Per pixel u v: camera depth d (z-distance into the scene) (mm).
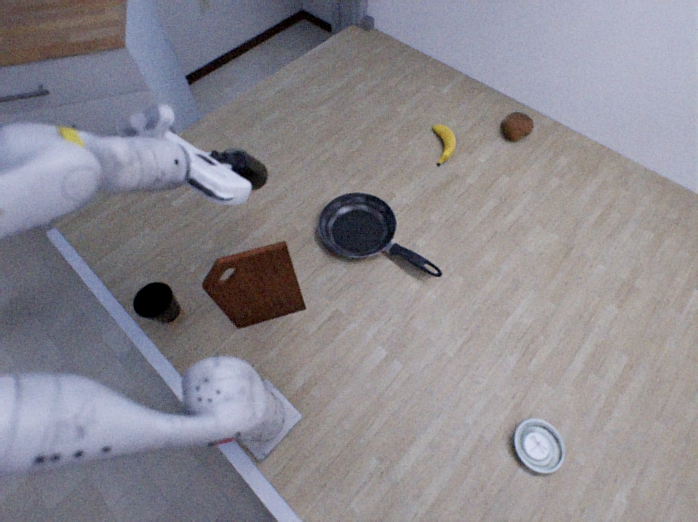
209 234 1002
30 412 326
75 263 965
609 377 815
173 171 518
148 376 1534
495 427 769
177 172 526
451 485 721
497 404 790
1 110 1204
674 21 855
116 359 1568
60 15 1145
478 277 934
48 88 1184
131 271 950
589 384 809
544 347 848
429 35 1312
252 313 823
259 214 1032
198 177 555
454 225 1009
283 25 2672
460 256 963
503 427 769
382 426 772
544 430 755
